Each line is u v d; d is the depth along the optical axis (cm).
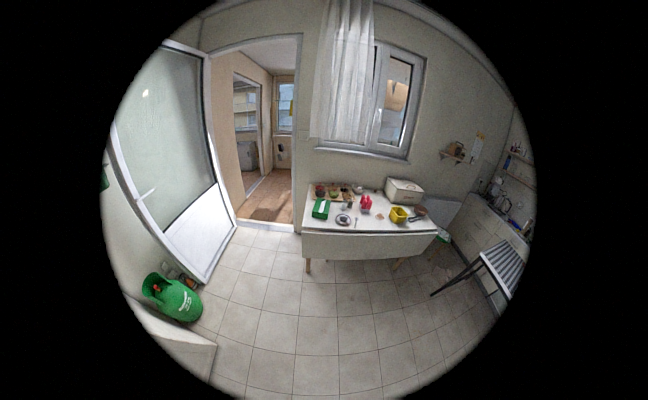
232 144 157.7
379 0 29.3
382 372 39.6
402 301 91.9
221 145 134.8
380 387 28.8
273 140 313.6
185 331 37.8
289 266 125.3
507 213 76.0
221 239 126.6
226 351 44.9
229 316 70.6
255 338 61.2
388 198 111.8
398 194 101.0
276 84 240.3
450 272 102.6
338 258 92.3
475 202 112.7
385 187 119.6
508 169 74.4
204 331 51.4
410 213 96.2
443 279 102.1
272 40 59.3
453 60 47.7
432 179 118.5
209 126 90.4
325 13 39.7
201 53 46.4
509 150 68.2
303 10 42.5
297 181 125.8
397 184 104.0
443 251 140.2
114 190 22.5
